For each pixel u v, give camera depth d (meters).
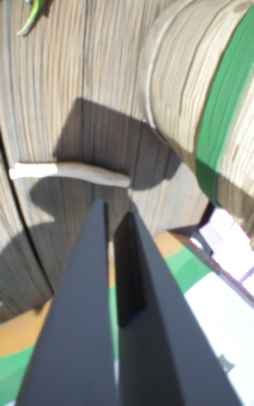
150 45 0.169
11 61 0.126
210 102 0.129
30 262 0.271
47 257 0.288
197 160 0.164
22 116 0.160
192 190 0.463
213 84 0.123
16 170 0.183
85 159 0.232
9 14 0.101
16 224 0.221
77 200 0.261
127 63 0.189
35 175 0.196
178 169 0.371
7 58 0.122
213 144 0.139
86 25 0.141
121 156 0.265
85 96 0.186
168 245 0.468
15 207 0.208
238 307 0.373
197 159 0.164
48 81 0.155
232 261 3.268
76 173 0.216
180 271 0.425
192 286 0.403
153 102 0.199
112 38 0.162
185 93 0.152
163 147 0.307
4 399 0.216
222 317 0.359
